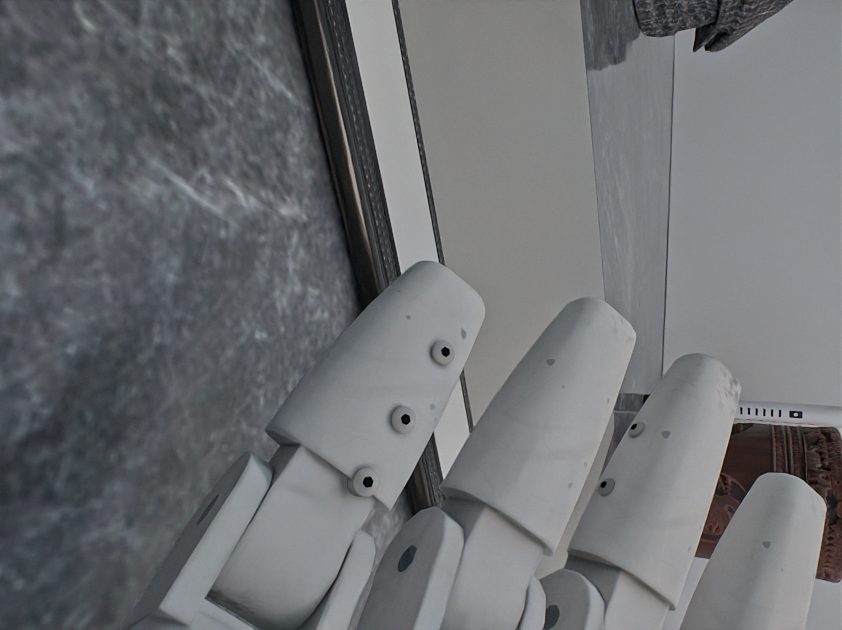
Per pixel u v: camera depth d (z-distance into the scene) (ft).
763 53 2.205
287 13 0.345
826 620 1.639
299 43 0.354
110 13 0.247
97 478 0.244
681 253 2.122
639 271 1.555
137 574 0.261
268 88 0.332
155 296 0.268
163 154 0.271
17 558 0.216
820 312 1.873
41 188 0.223
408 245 0.442
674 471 0.243
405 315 0.192
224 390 0.305
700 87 2.276
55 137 0.228
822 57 2.104
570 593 0.227
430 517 0.210
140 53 0.260
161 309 0.271
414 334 0.191
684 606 1.800
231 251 0.309
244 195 0.316
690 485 0.244
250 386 0.321
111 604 0.249
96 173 0.243
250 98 0.319
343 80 0.369
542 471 0.210
